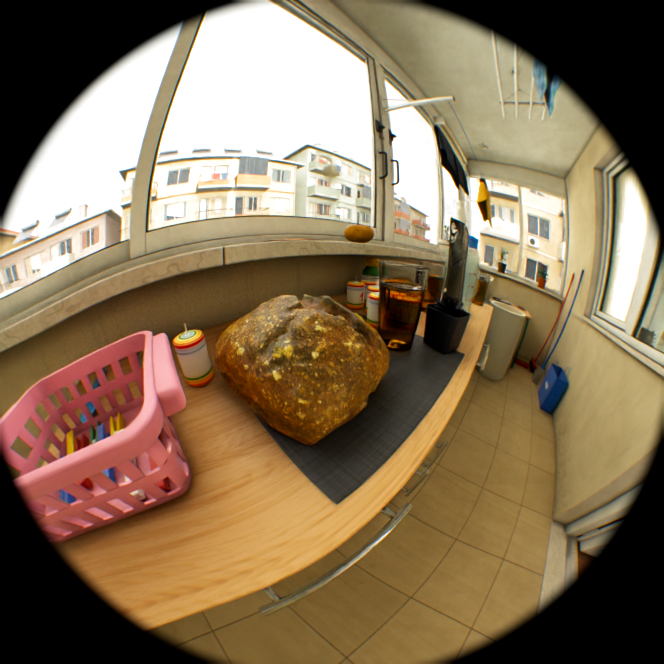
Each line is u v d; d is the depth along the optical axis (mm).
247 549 59
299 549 66
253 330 157
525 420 886
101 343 186
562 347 973
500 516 374
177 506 70
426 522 510
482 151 1051
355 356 146
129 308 223
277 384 131
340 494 105
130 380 134
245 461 124
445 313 272
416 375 229
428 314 283
